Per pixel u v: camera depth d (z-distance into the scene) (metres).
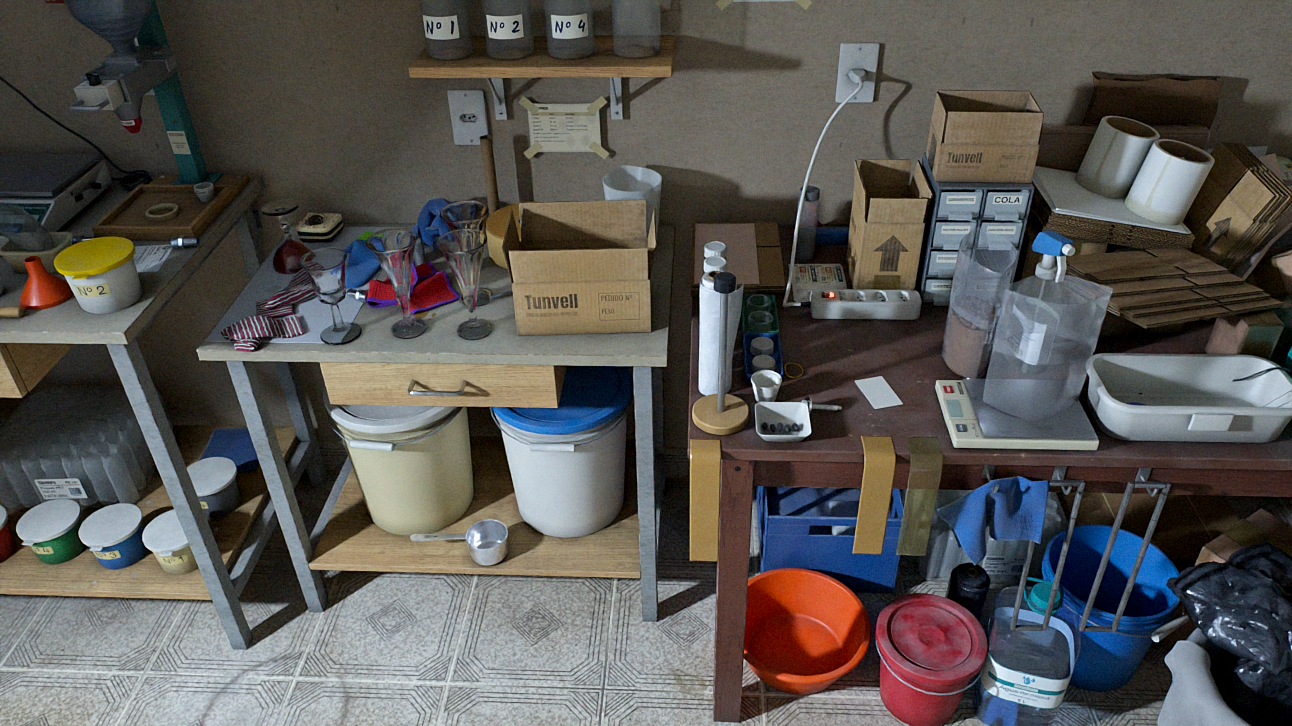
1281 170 1.896
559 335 1.774
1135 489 1.554
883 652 1.869
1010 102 1.727
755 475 1.582
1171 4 1.817
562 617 2.191
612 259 1.671
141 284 1.743
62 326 1.633
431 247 2.062
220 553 2.130
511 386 1.809
